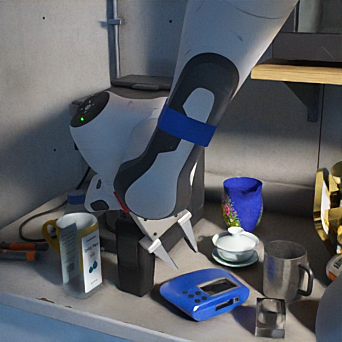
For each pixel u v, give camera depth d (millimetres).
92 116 766
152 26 1513
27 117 1787
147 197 699
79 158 1749
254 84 1442
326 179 1219
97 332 1146
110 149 782
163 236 1278
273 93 1428
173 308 1081
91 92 1658
